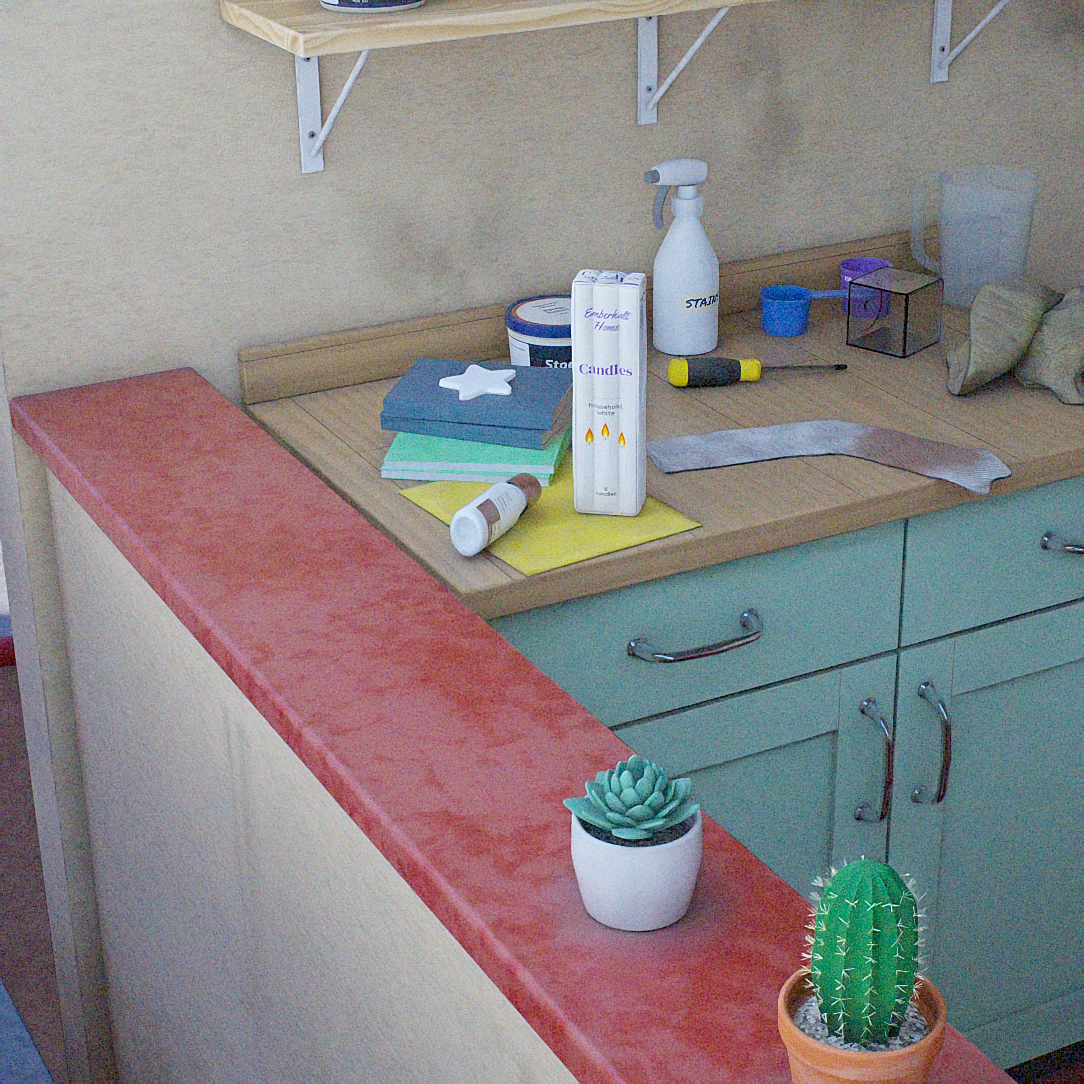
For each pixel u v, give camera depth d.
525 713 1.631
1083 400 2.334
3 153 2.170
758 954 1.347
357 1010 1.735
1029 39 2.719
